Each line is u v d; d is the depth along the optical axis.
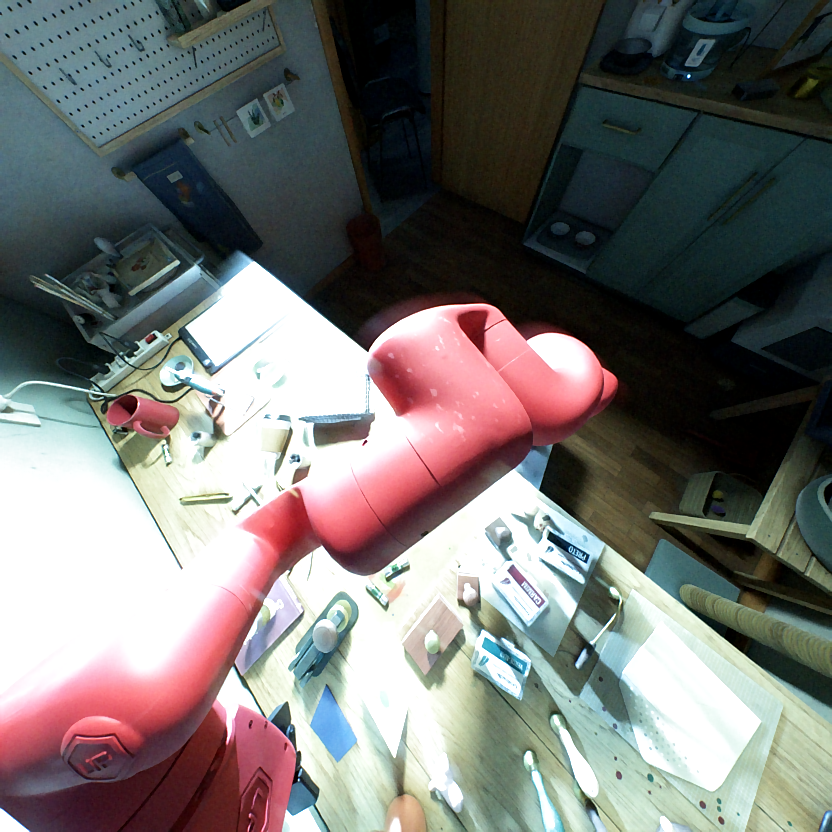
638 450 1.192
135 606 0.428
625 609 0.426
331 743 0.405
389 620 0.454
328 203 1.414
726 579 0.995
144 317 0.767
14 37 0.594
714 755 0.359
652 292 1.311
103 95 0.719
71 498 0.488
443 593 0.461
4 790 0.125
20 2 0.577
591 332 1.434
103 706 0.115
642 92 0.883
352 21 1.723
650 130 0.930
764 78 0.810
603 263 1.368
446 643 0.415
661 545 1.038
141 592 0.450
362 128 2.182
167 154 0.835
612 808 0.353
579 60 1.086
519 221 1.781
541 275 1.611
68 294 0.645
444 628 0.422
